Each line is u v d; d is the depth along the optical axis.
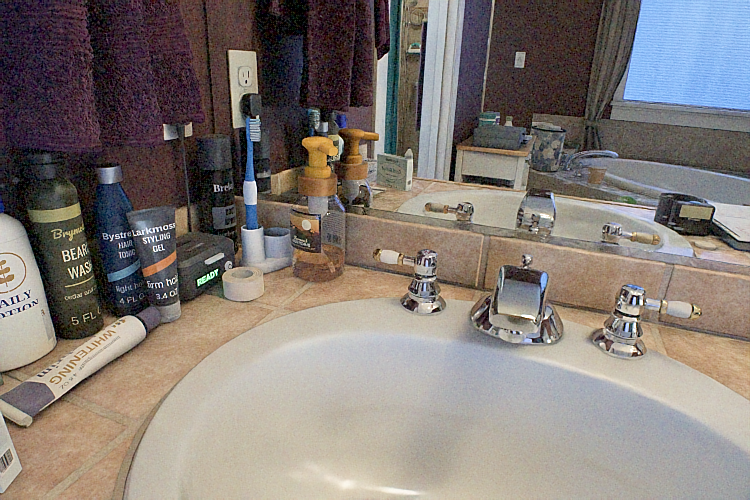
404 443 0.473
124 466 0.310
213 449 0.360
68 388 0.371
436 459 0.464
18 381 0.388
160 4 0.456
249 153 0.565
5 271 0.377
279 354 0.428
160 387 0.393
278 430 0.433
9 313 0.386
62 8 0.317
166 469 0.293
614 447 0.406
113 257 0.467
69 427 0.343
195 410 0.347
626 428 0.398
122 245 0.467
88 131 0.352
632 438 0.396
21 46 0.326
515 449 0.449
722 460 0.341
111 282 0.478
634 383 0.396
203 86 0.639
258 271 0.564
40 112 0.336
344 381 0.467
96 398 0.375
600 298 0.543
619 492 0.400
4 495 0.283
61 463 0.311
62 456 0.316
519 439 0.448
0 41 0.329
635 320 0.427
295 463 0.437
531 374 0.433
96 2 0.369
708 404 0.371
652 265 0.509
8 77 0.336
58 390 0.367
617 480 0.404
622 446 0.401
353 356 0.463
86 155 0.491
